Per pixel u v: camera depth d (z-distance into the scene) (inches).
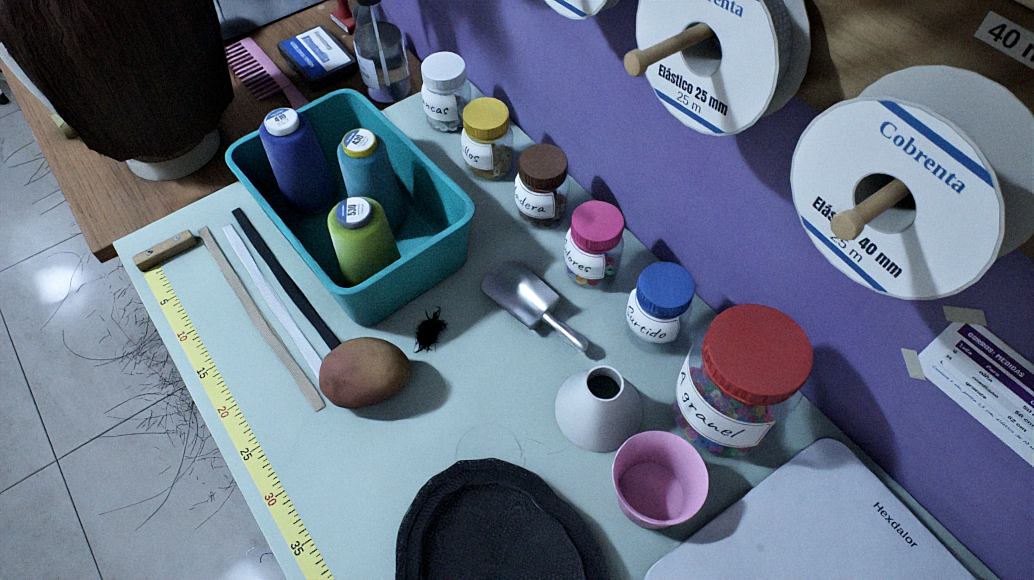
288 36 38.90
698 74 17.32
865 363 21.37
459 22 32.15
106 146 28.78
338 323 26.62
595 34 23.99
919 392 20.11
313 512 22.64
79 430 59.38
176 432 59.05
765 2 14.78
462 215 26.45
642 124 24.47
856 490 22.08
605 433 23.20
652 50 15.65
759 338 20.36
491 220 29.33
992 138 13.29
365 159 25.16
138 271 28.12
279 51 37.81
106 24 24.85
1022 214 13.50
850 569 20.77
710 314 26.60
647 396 24.75
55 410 60.44
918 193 13.26
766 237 22.12
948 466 20.72
